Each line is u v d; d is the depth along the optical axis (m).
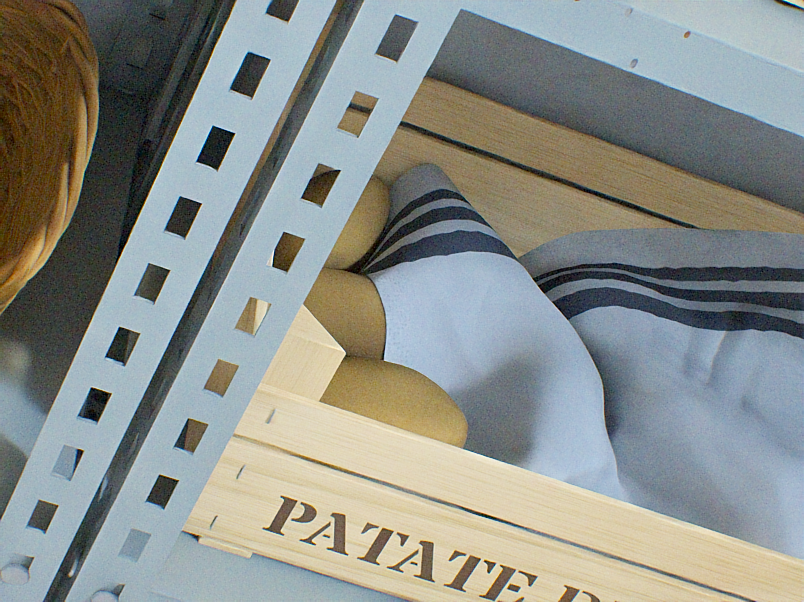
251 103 0.905
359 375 1.195
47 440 1.034
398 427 1.185
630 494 1.280
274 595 1.132
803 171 1.417
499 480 1.096
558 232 1.374
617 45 0.883
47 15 1.252
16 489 1.056
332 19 1.253
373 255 1.303
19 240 1.164
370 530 1.123
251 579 1.134
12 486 1.115
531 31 0.880
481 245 1.288
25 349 1.186
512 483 1.097
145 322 0.984
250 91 1.394
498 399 1.252
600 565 1.133
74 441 1.034
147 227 0.949
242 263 0.960
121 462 1.080
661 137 1.404
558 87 1.382
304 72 1.275
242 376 1.003
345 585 1.156
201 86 0.901
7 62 1.273
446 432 1.191
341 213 0.940
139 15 1.341
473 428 1.254
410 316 1.252
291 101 1.240
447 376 1.265
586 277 1.338
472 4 0.873
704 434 1.258
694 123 1.396
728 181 1.425
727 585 1.139
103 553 1.083
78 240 1.263
